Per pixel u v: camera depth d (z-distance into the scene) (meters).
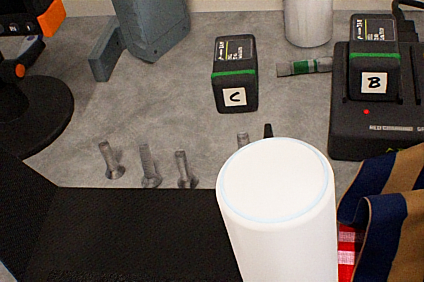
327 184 0.205
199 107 0.490
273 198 0.204
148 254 0.382
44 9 0.398
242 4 0.593
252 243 0.209
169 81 0.523
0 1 0.392
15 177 0.377
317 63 0.489
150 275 0.370
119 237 0.397
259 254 0.213
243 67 0.457
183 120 0.481
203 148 0.453
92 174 0.452
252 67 0.457
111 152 0.431
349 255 0.358
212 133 0.463
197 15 0.599
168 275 0.368
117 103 0.513
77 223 0.412
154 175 0.427
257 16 0.578
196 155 0.448
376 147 0.395
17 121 0.495
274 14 0.576
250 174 0.215
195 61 0.539
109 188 0.433
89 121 0.501
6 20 0.406
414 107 0.400
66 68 0.569
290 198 0.203
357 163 0.414
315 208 0.199
